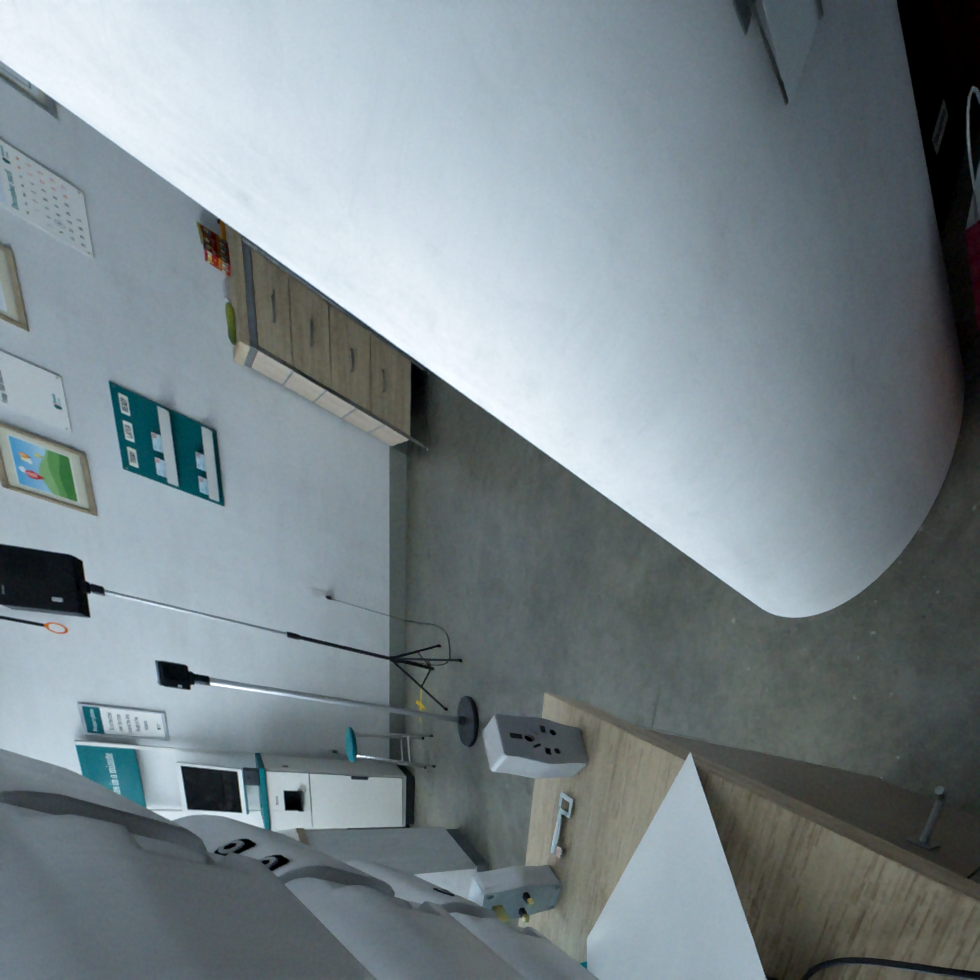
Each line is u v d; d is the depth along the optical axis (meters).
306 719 3.637
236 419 2.825
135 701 2.959
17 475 2.376
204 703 3.190
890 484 0.925
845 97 0.497
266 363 2.627
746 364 0.618
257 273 2.389
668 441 0.689
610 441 0.687
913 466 0.932
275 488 3.051
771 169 0.485
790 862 0.242
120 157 2.261
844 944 0.225
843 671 1.246
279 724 3.528
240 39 0.330
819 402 0.709
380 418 2.939
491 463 2.543
